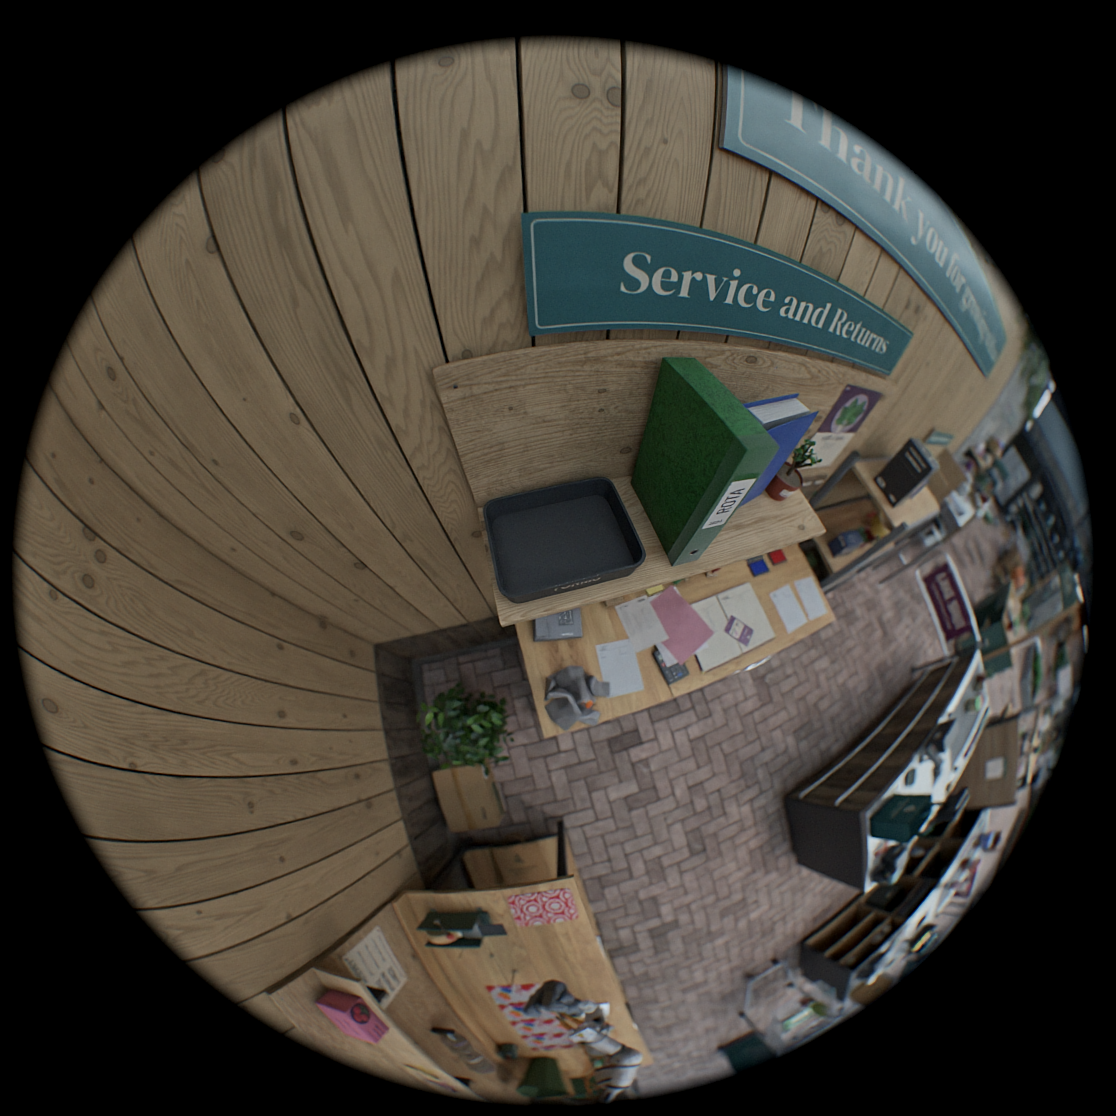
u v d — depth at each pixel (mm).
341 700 1054
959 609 1238
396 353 390
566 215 239
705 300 379
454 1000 419
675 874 1383
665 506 640
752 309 391
